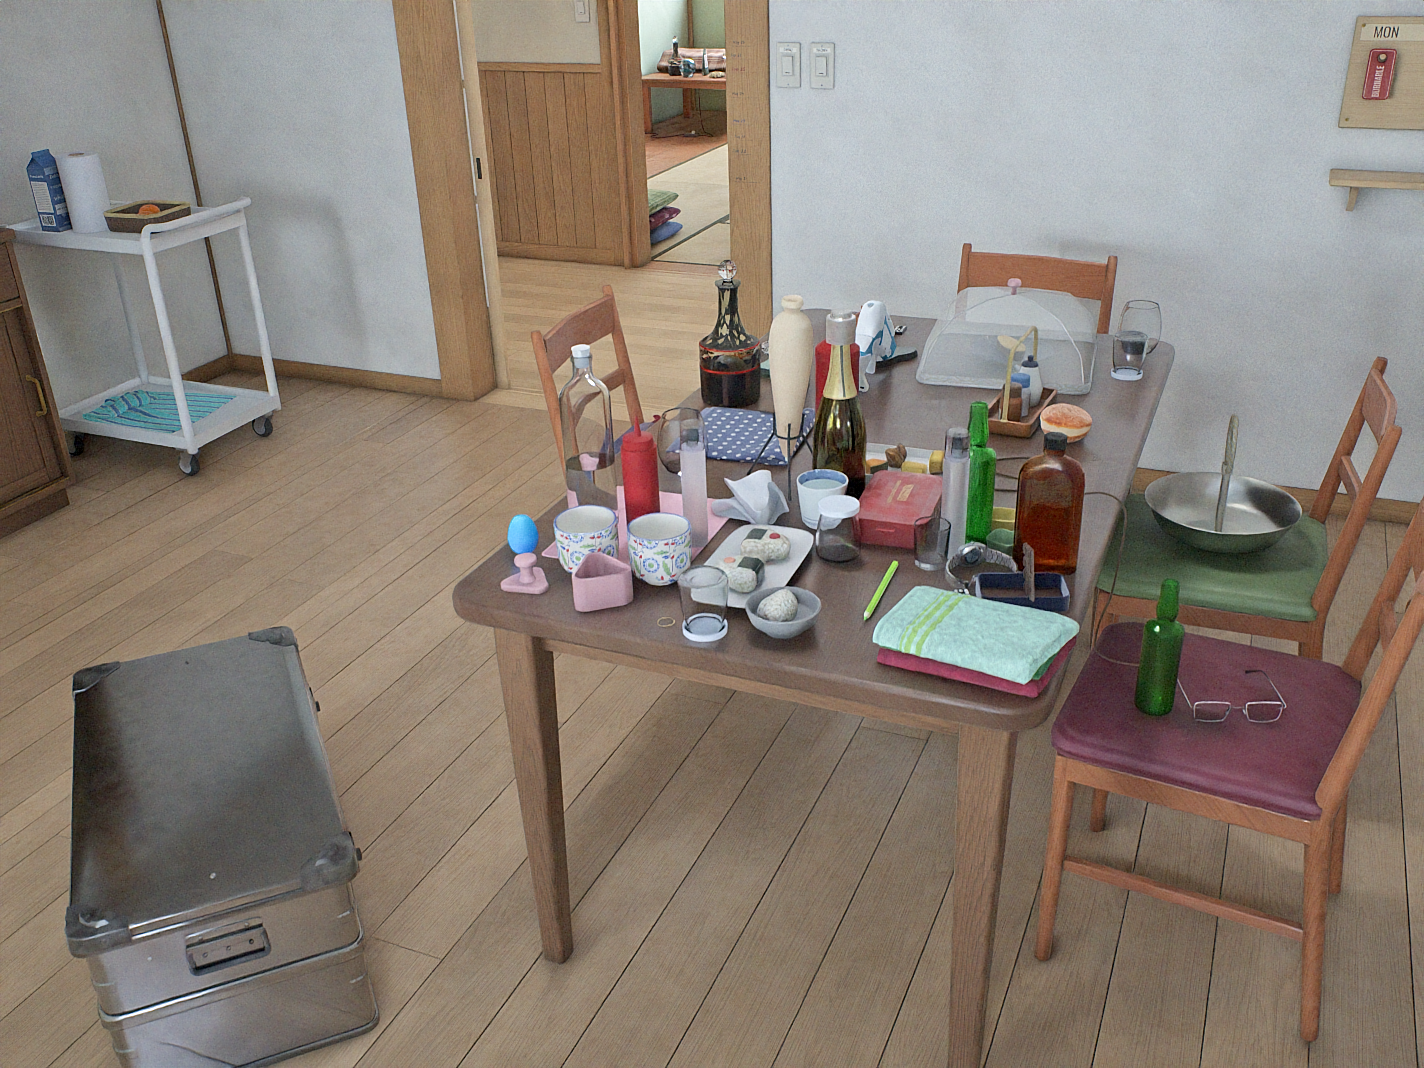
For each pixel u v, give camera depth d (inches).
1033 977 87.14
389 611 134.71
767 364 107.95
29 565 146.80
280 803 84.22
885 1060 81.38
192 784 86.34
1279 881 94.67
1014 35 140.33
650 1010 85.61
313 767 87.62
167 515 157.71
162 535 152.72
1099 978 86.88
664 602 74.11
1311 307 139.97
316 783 86.02
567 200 254.80
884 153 151.24
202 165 191.92
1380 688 69.76
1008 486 86.80
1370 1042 81.46
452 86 173.43
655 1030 84.09
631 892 95.76
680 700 118.23
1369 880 94.47
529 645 77.43
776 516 83.28
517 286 245.21
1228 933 90.19
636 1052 82.55
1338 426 143.99
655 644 70.41
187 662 100.17
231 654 101.17
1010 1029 83.26
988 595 73.67
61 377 177.33
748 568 73.84
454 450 173.40
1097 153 142.01
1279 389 144.83
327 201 185.67
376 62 172.97
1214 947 89.13
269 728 91.93
